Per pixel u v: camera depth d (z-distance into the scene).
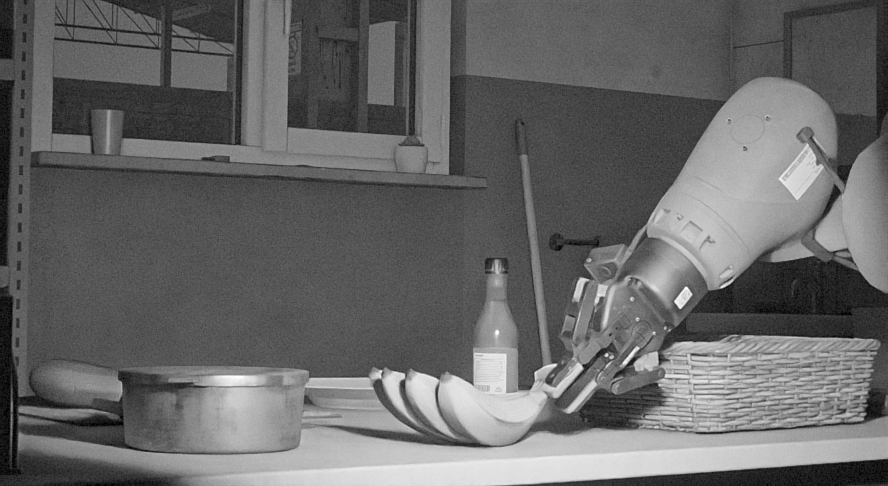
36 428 1.674
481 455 1.470
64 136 3.974
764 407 1.759
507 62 4.679
